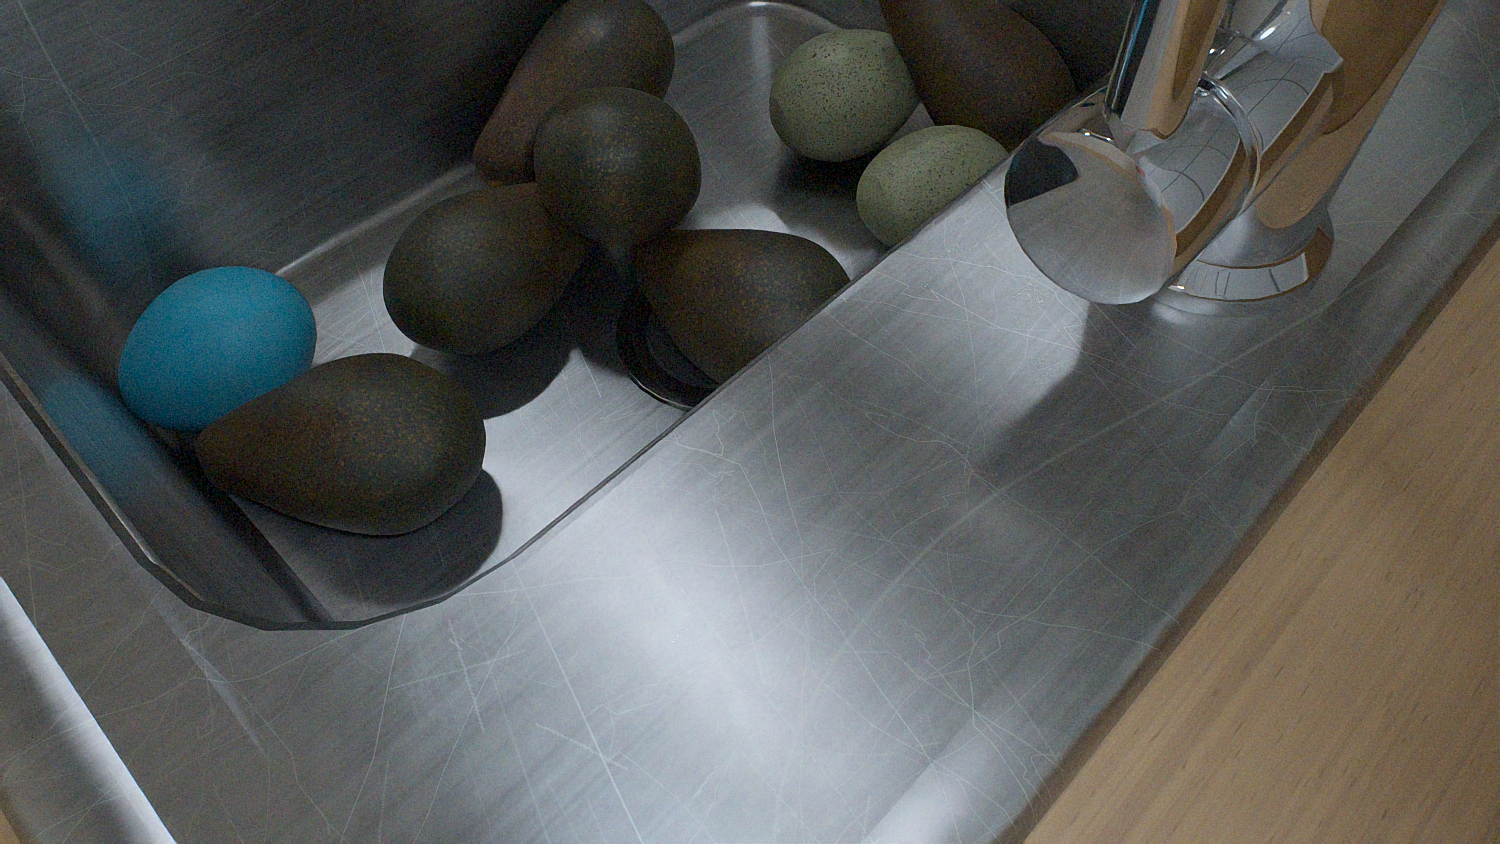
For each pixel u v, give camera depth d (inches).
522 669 7.05
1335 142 7.60
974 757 6.60
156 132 15.76
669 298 16.32
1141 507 7.71
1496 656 7.09
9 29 13.72
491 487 15.91
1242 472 7.80
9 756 6.69
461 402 14.46
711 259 15.70
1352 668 7.06
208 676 7.06
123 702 6.96
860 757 6.66
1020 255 9.24
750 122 20.89
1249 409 8.20
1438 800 6.54
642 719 6.83
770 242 15.53
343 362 14.47
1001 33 17.50
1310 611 7.30
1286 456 7.88
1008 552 7.51
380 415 13.73
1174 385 8.37
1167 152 6.16
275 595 13.12
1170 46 5.62
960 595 7.32
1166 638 7.08
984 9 17.53
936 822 6.36
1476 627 7.21
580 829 6.43
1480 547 7.58
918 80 18.30
